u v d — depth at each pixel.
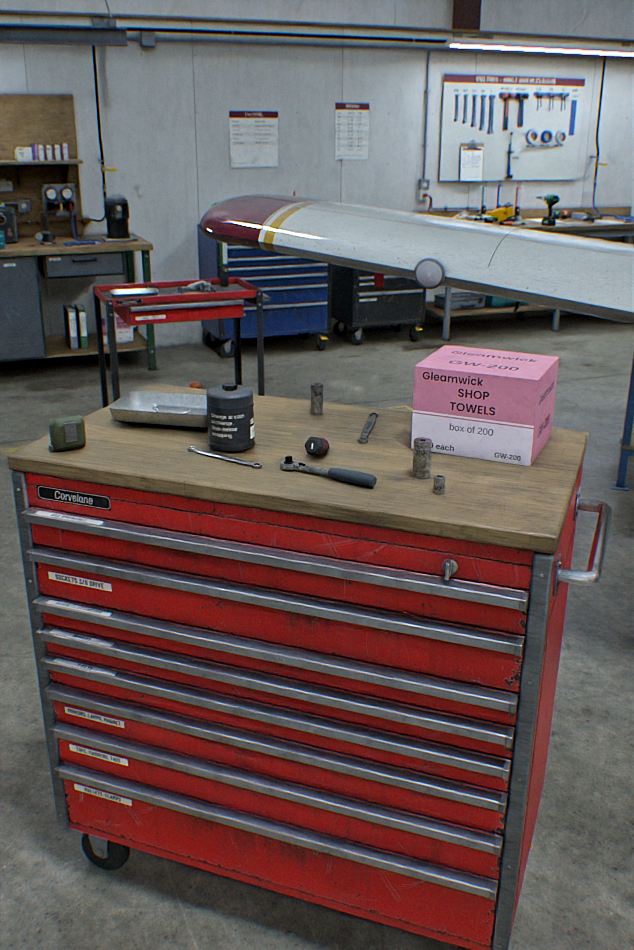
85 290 7.016
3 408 5.780
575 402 5.957
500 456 1.738
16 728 2.710
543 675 1.612
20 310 6.186
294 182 7.329
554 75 7.841
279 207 2.723
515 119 7.823
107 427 1.931
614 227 7.824
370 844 1.789
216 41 6.708
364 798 1.754
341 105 7.249
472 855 1.708
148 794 1.934
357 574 1.555
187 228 7.141
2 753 2.600
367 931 2.027
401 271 2.451
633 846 2.269
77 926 2.033
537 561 1.452
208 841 1.950
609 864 2.213
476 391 1.715
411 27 7.228
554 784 2.488
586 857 2.235
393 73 7.317
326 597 1.625
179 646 1.787
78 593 1.834
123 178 6.835
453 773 1.658
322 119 7.235
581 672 3.004
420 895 1.789
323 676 1.687
